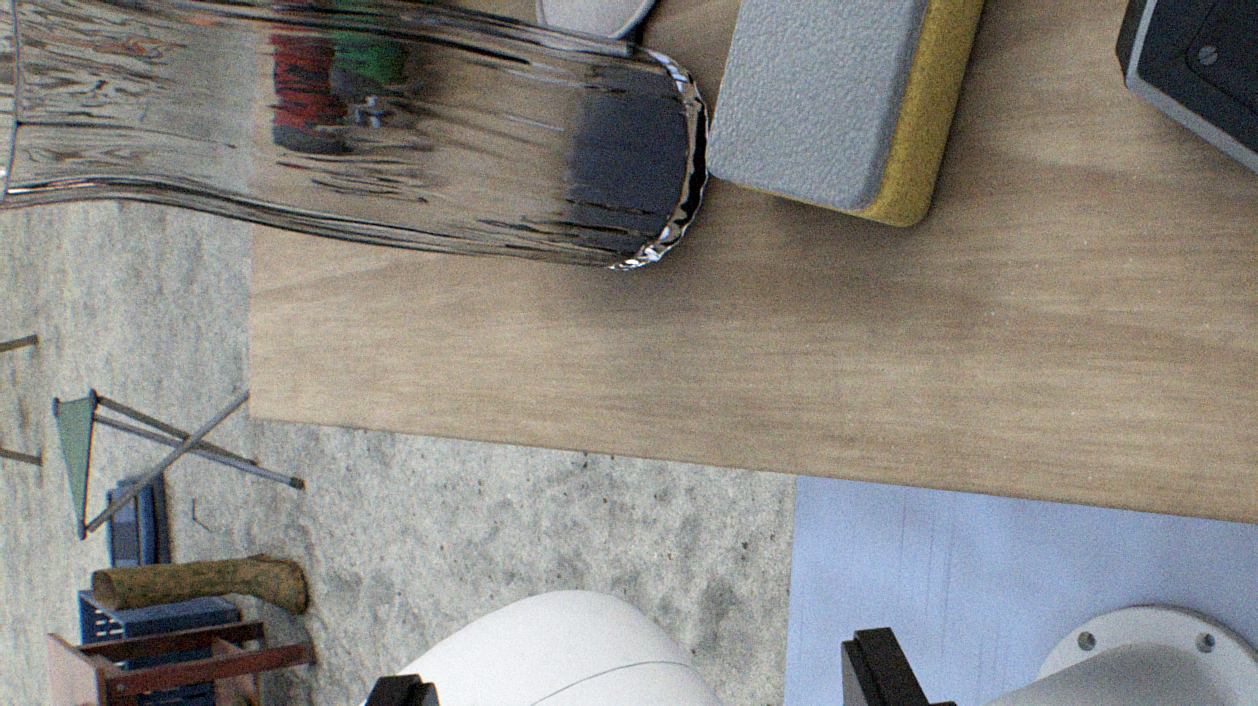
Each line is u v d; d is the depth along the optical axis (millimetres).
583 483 1560
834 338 329
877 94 273
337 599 2065
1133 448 275
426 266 461
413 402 474
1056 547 479
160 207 2580
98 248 2929
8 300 3674
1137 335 272
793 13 287
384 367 488
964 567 508
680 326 367
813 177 287
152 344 2659
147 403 2708
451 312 451
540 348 414
